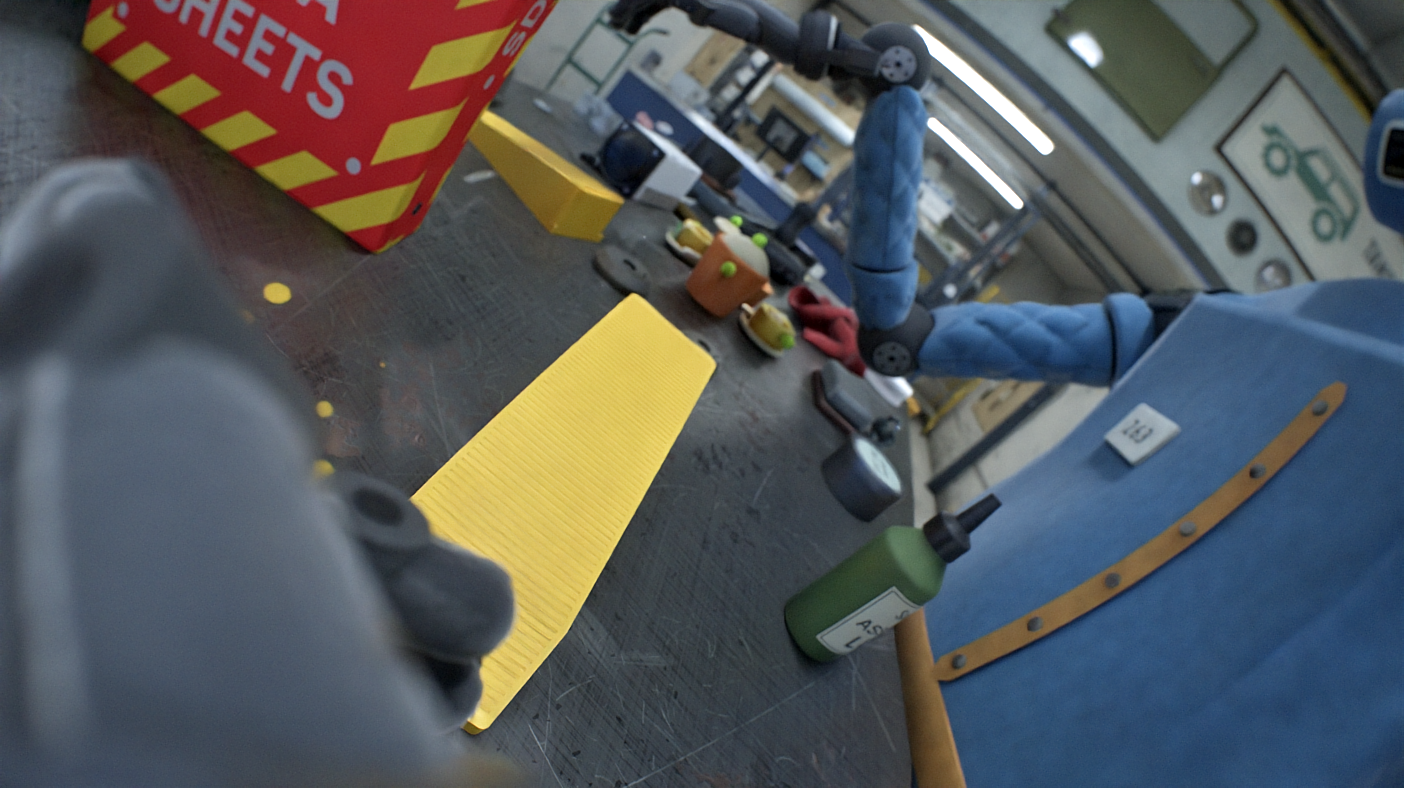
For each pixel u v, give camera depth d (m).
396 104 0.222
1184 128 2.137
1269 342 0.241
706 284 0.552
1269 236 2.054
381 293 0.247
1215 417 0.252
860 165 0.473
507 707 0.151
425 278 0.281
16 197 0.118
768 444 0.433
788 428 0.488
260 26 0.194
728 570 0.280
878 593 0.246
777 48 0.411
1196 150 2.137
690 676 0.210
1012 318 0.501
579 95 3.415
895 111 0.421
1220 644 0.168
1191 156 2.158
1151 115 2.147
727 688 0.218
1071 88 2.342
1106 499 0.290
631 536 0.251
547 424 0.226
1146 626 0.209
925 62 0.395
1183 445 0.263
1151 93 2.112
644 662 0.201
